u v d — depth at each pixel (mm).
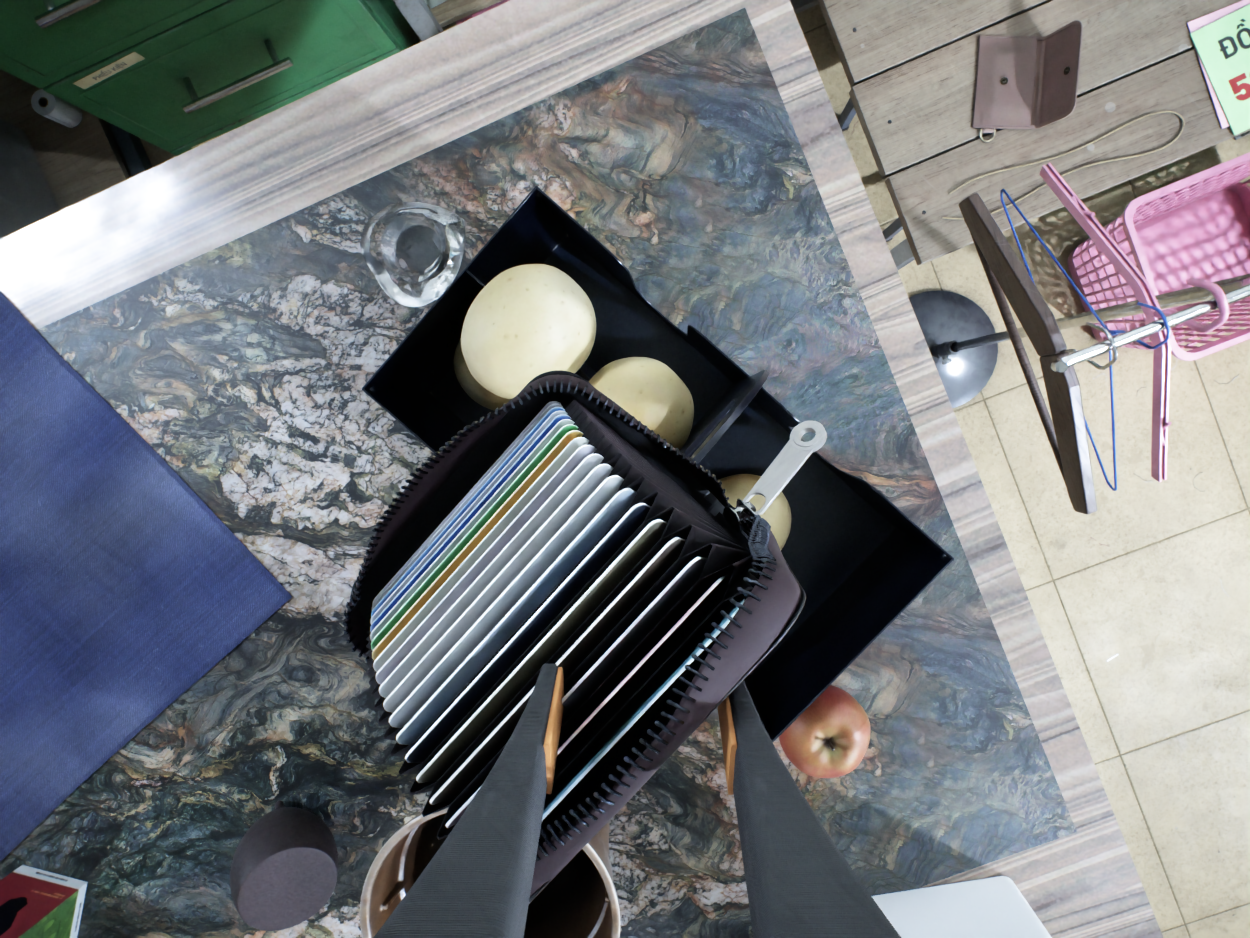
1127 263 694
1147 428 1461
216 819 632
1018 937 538
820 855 118
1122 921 605
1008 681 590
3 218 1360
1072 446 728
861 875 610
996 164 1003
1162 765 1518
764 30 556
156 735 627
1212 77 977
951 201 1010
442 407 580
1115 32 981
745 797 131
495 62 567
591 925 505
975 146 1003
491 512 200
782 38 556
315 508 604
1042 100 986
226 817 631
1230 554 1475
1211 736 1508
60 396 603
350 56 1142
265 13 985
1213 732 1507
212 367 597
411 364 506
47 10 809
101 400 602
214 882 637
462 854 117
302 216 583
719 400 556
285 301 590
